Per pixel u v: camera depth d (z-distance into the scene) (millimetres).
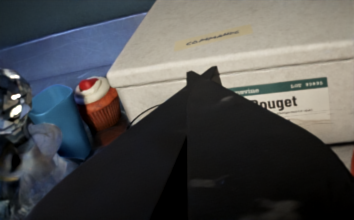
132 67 449
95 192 55
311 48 382
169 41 479
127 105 476
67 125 522
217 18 496
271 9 476
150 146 66
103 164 63
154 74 441
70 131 528
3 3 775
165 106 83
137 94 462
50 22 787
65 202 54
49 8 768
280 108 431
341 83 397
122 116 628
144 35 517
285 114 435
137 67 446
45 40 788
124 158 64
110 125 612
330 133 437
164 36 495
